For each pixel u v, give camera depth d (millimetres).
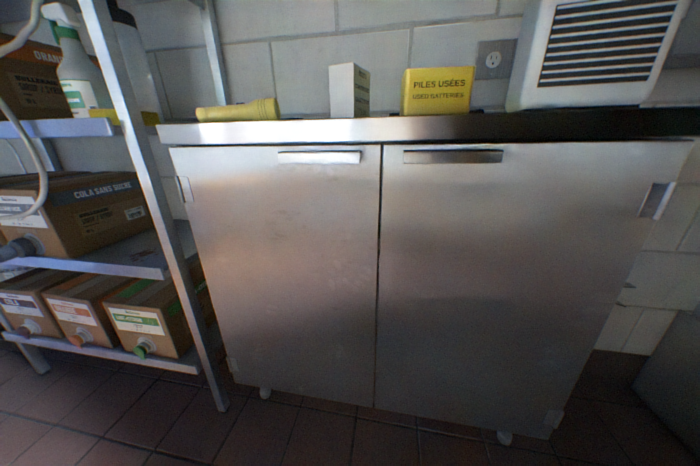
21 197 610
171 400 876
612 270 431
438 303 523
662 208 377
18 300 799
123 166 948
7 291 791
